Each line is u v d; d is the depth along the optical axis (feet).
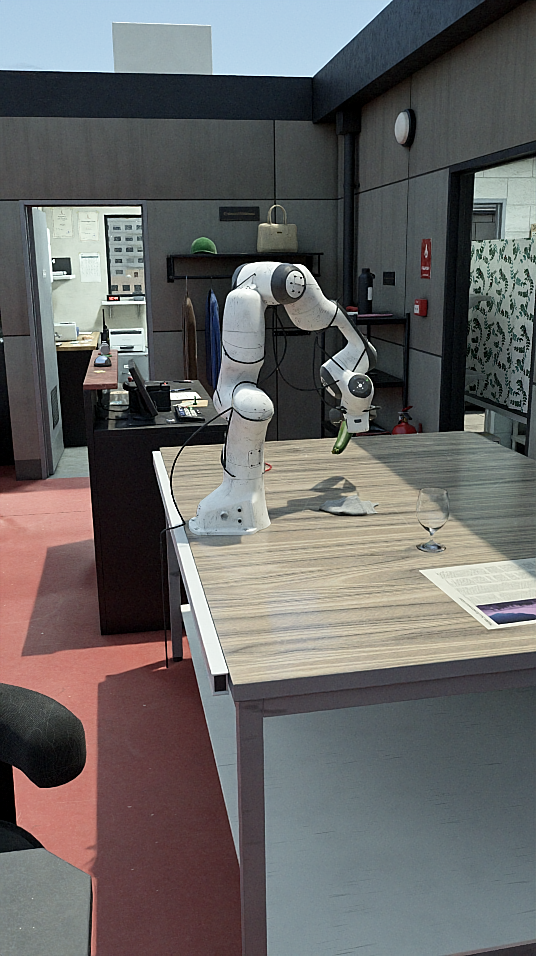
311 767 7.472
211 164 19.511
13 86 18.388
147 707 9.977
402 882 6.071
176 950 6.433
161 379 20.569
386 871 6.183
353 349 7.825
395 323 15.599
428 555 6.551
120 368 27.094
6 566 14.715
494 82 11.646
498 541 6.851
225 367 6.983
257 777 4.810
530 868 6.189
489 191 20.505
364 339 7.780
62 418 24.068
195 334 18.603
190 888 7.073
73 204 19.200
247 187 19.784
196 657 9.589
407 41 13.182
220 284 20.243
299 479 8.886
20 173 18.835
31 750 3.659
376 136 16.973
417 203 14.894
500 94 11.489
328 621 5.379
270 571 6.262
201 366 20.663
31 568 14.601
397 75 14.835
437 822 6.715
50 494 19.287
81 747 3.759
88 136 18.891
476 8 10.742
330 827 6.675
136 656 11.277
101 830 7.815
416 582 6.007
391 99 15.941
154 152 19.224
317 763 7.531
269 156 19.695
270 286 6.821
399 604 5.628
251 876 4.975
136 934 6.592
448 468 9.262
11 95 18.426
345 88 16.786
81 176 19.077
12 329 19.652
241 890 5.093
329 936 5.593
